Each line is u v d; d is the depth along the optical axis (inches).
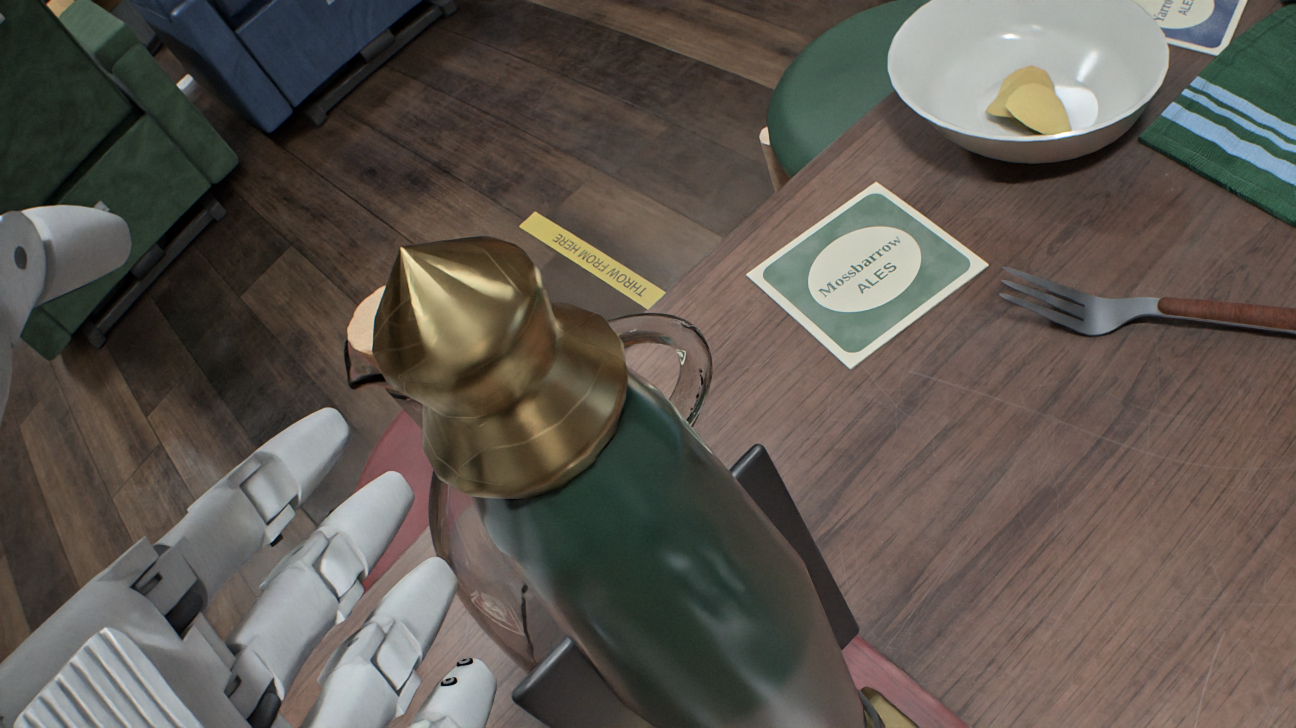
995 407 19.68
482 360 5.52
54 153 83.08
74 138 83.83
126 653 4.64
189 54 95.19
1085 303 19.85
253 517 7.04
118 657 4.61
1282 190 19.44
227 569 6.60
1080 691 16.97
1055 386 19.47
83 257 4.73
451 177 90.21
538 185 85.50
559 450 6.11
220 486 6.99
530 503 6.49
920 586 18.66
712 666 8.17
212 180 98.40
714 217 77.21
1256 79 20.95
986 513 18.84
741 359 21.99
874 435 20.23
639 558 7.00
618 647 7.80
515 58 96.28
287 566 7.46
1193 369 18.70
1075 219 20.97
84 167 89.97
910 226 22.10
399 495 8.98
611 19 94.26
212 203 100.49
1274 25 21.55
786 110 40.72
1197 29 22.31
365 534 8.28
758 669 8.51
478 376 5.56
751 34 86.38
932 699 16.89
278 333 88.75
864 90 39.65
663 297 23.44
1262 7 22.14
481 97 94.86
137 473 87.78
